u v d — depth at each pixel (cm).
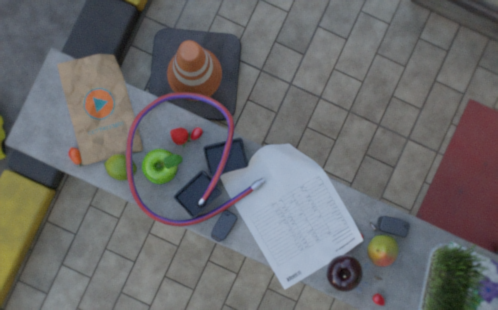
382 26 330.1
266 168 237.1
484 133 328.1
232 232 236.3
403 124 328.6
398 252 232.6
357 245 236.5
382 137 328.3
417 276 236.3
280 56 329.2
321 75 329.1
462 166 327.5
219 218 235.0
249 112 328.2
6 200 313.3
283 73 328.9
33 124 237.0
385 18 330.3
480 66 329.9
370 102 328.8
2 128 322.2
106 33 316.3
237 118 328.0
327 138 328.1
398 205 327.3
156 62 326.4
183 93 238.2
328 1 330.5
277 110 328.4
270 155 237.1
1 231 312.7
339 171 327.6
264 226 236.4
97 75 237.1
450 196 327.0
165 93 325.9
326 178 237.2
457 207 326.8
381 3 330.5
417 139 328.4
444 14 325.8
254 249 236.2
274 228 236.4
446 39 330.2
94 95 237.2
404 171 327.8
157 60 326.4
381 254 227.5
